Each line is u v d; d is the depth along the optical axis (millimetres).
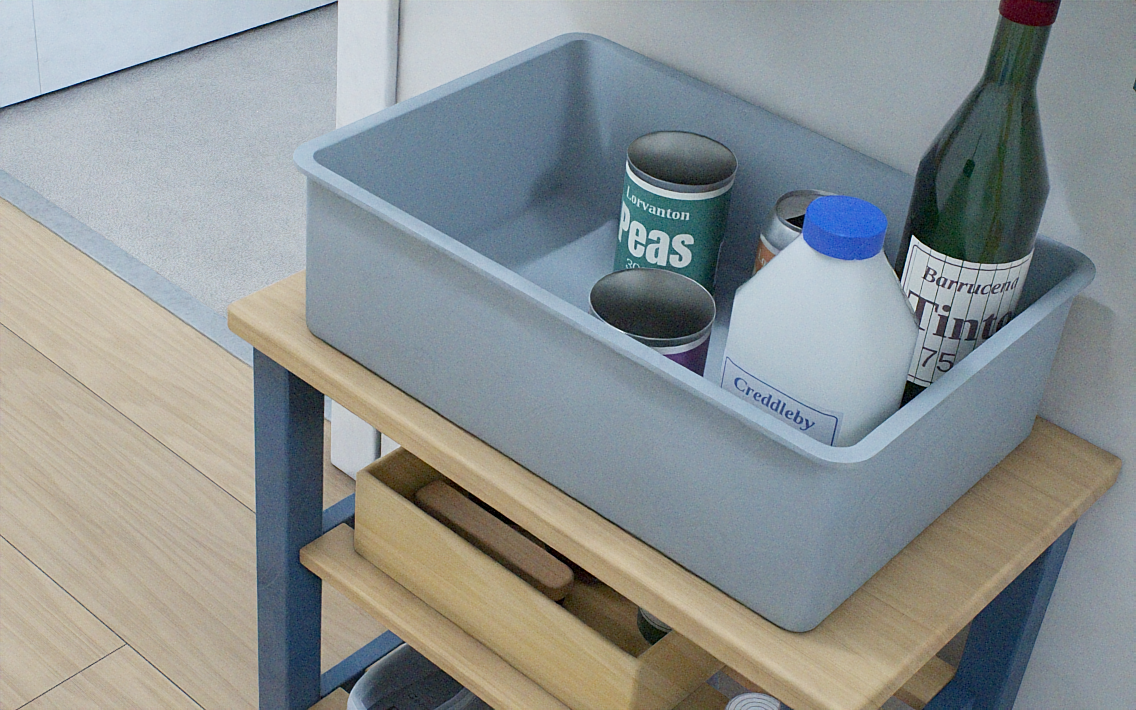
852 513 902
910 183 1096
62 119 2230
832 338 884
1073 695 1209
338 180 1036
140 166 2152
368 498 1215
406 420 1063
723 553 945
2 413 1737
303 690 1344
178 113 2270
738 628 940
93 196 2085
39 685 1451
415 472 1260
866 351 884
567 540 996
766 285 906
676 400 921
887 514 948
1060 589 1180
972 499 1049
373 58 1429
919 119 1109
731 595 955
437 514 1244
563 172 1285
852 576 949
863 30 1111
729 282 1213
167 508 1644
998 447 1056
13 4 2167
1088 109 1026
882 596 971
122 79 2333
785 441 869
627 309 1032
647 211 1122
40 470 1672
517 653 1165
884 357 890
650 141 1158
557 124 1253
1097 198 1045
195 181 2134
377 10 1402
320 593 1301
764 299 906
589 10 1265
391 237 1027
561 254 1224
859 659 929
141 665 1479
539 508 1007
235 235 2043
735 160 1138
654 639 1189
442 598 1201
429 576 1201
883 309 890
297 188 2142
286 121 2279
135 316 1892
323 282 1090
